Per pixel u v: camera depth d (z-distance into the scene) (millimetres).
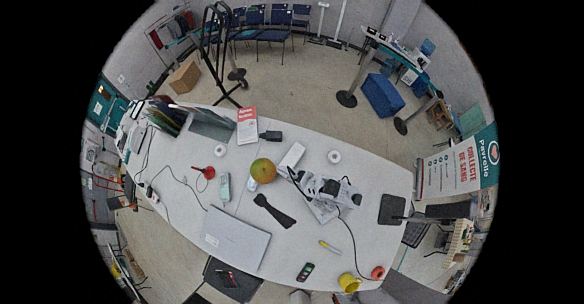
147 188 465
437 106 1783
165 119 521
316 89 1583
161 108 475
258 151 594
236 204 535
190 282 921
